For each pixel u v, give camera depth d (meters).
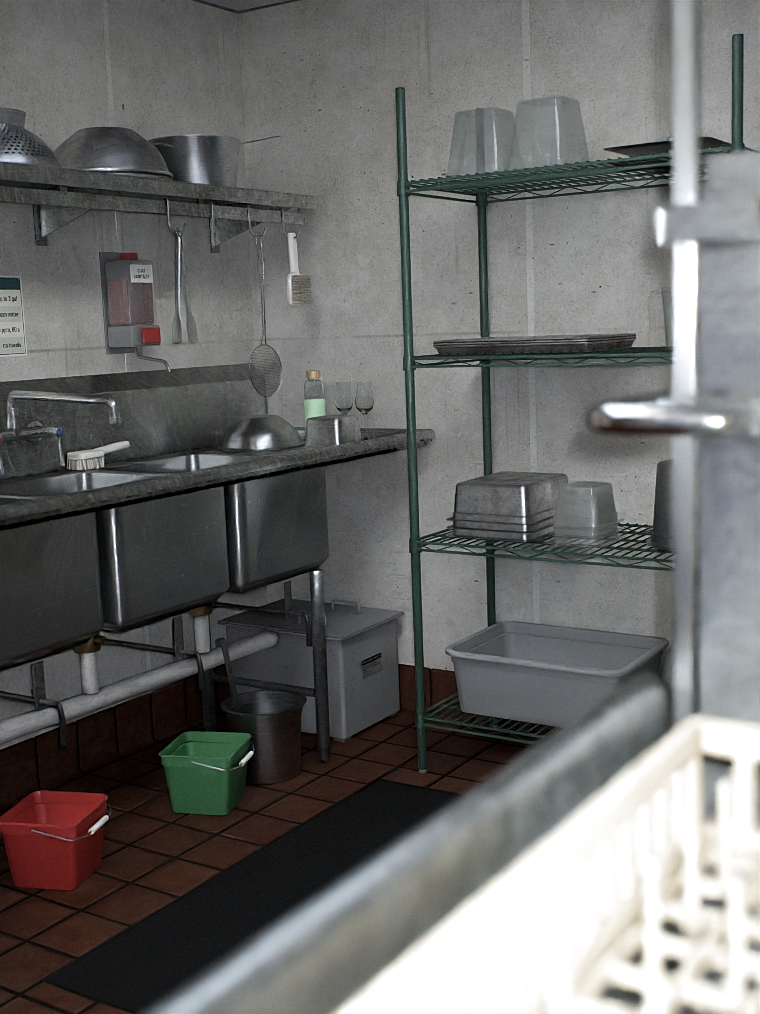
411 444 3.283
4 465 3.194
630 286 3.384
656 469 3.420
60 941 2.552
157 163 3.207
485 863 0.778
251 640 3.675
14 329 3.262
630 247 3.368
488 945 0.580
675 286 1.001
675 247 0.996
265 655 3.805
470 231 3.623
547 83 3.427
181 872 2.856
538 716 3.269
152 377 3.683
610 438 3.481
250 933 2.544
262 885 2.761
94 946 2.526
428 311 3.739
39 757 3.405
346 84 3.778
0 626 2.487
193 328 3.302
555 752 0.884
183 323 3.819
